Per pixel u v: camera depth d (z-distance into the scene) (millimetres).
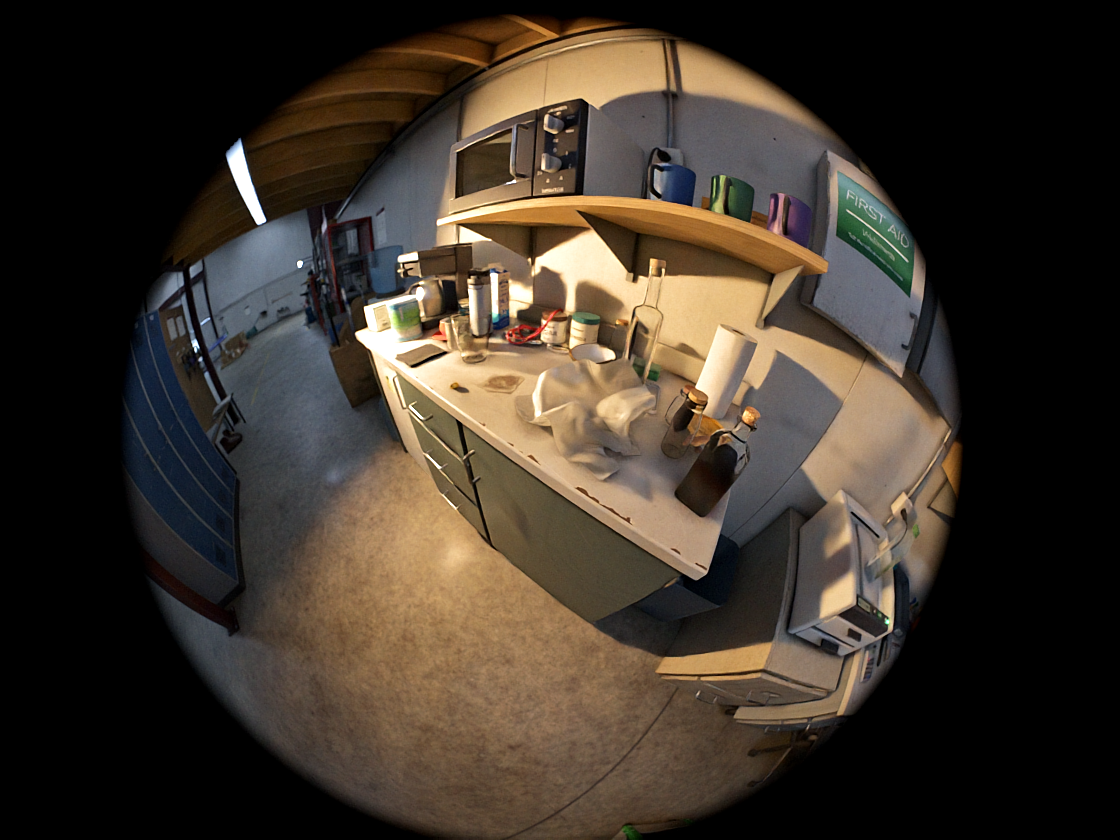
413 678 639
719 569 786
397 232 1356
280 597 691
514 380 636
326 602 791
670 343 718
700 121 196
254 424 1735
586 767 351
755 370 559
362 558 1034
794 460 558
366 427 1816
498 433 483
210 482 676
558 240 757
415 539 1176
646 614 932
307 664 485
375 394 2156
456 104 447
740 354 441
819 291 249
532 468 441
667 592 722
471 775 289
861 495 353
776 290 337
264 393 2252
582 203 321
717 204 224
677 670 580
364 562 1020
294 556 912
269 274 6022
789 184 177
